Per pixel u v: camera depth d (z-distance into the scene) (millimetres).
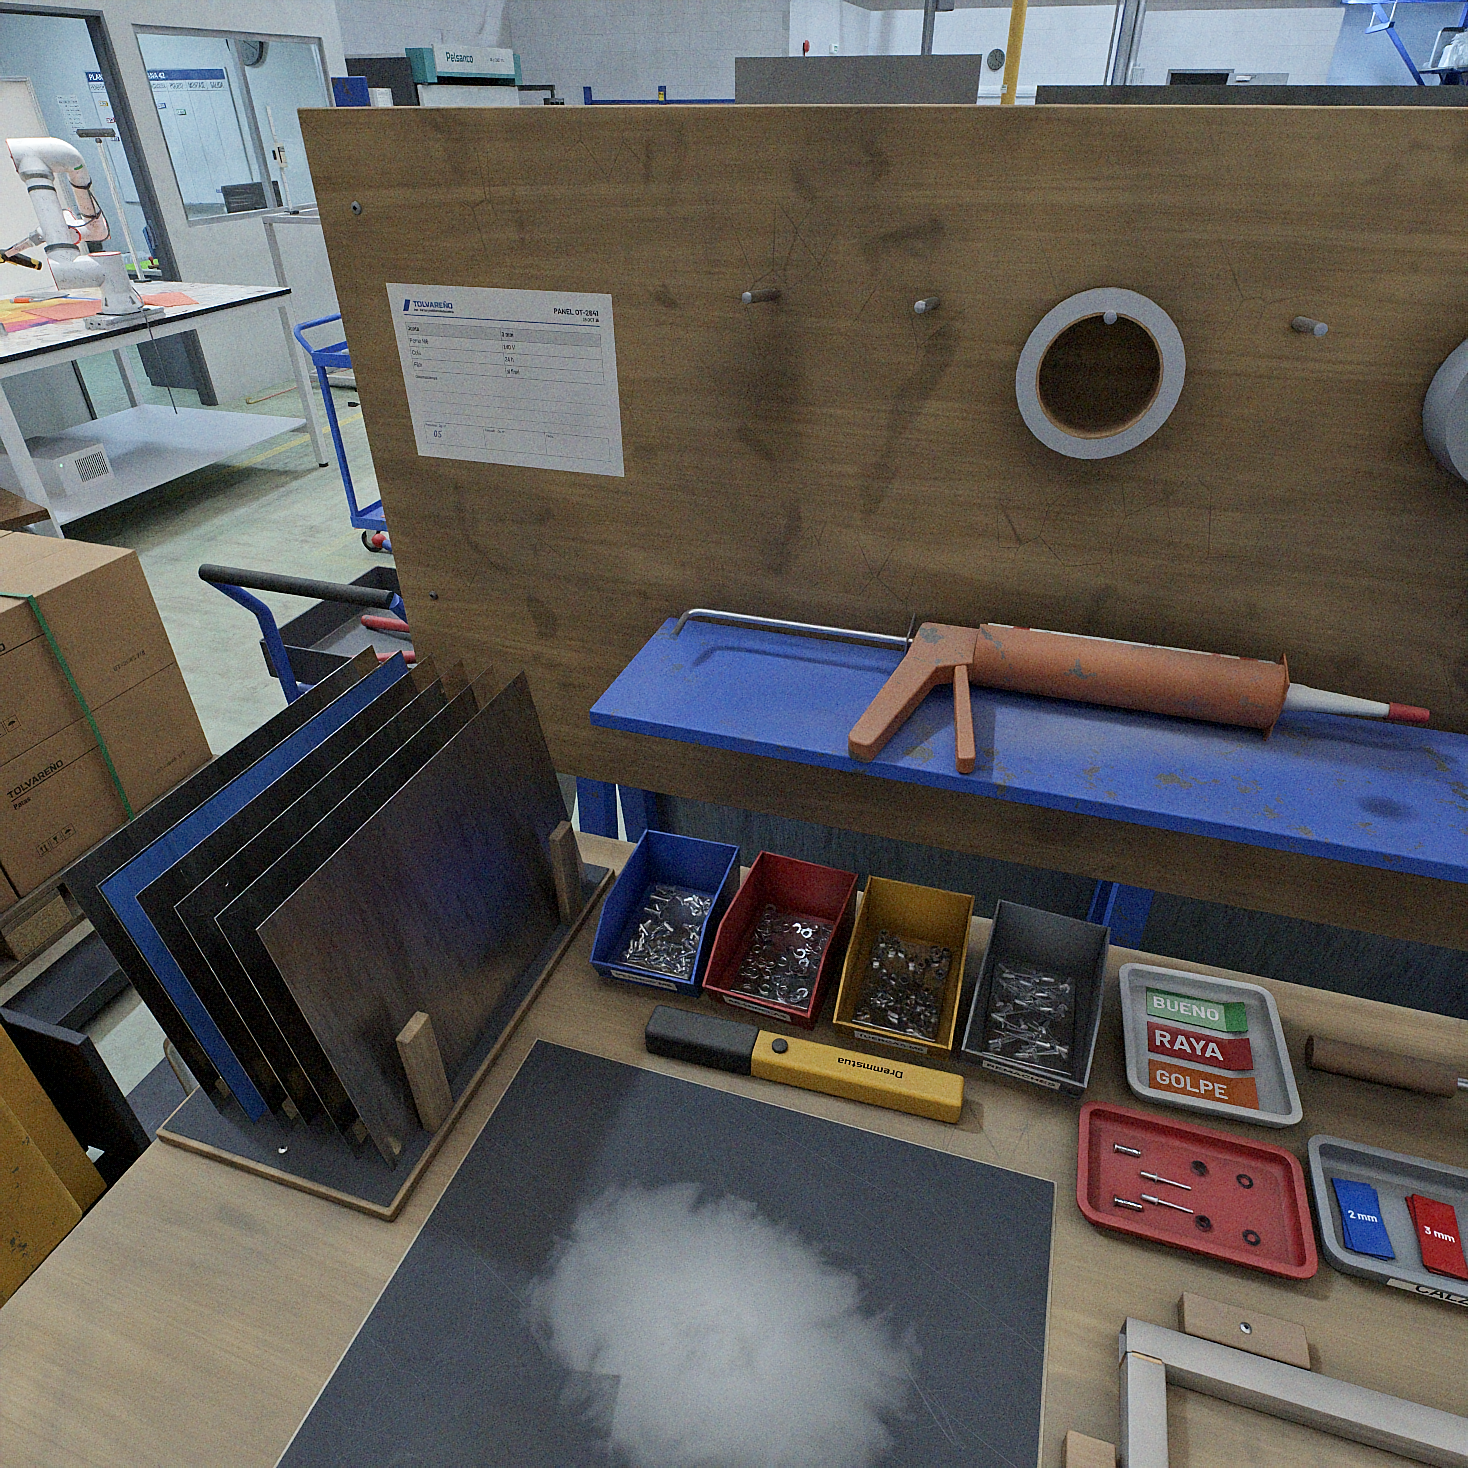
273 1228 734
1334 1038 880
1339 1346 661
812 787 960
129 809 2339
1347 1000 917
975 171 638
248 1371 651
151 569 3980
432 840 791
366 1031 725
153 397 6309
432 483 906
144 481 4193
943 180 646
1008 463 733
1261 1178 762
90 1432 620
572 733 1022
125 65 5179
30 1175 1352
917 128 635
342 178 774
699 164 687
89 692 2201
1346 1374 647
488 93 11084
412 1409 628
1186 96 2845
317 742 846
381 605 1306
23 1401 635
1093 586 763
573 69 13454
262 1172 763
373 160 759
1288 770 694
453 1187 758
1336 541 690
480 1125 808
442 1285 695
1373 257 596
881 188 660
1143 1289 695
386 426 888
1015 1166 776
